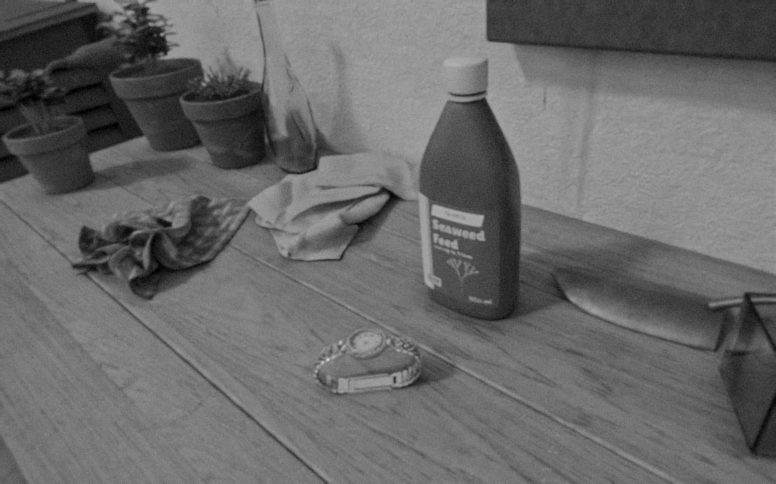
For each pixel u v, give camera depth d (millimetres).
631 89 512
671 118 500
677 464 342
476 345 452
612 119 539
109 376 461
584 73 535
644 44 445
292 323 500
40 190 846
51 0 1381
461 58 388
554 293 504
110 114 1334
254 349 474
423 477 350
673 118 499
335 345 405
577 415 381
